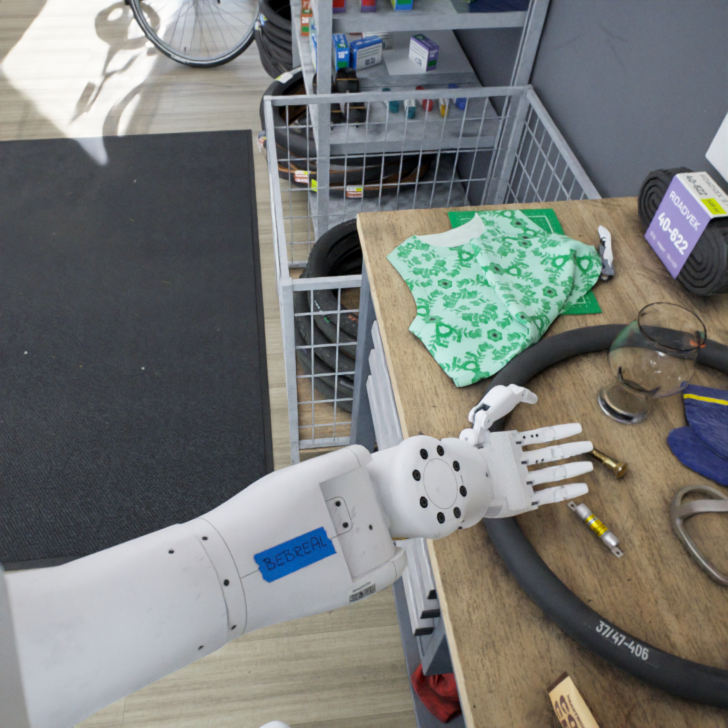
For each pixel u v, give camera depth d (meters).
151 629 0.340
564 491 0.636
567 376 0.829
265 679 1.431
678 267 0.931
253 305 2.167
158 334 2.077
